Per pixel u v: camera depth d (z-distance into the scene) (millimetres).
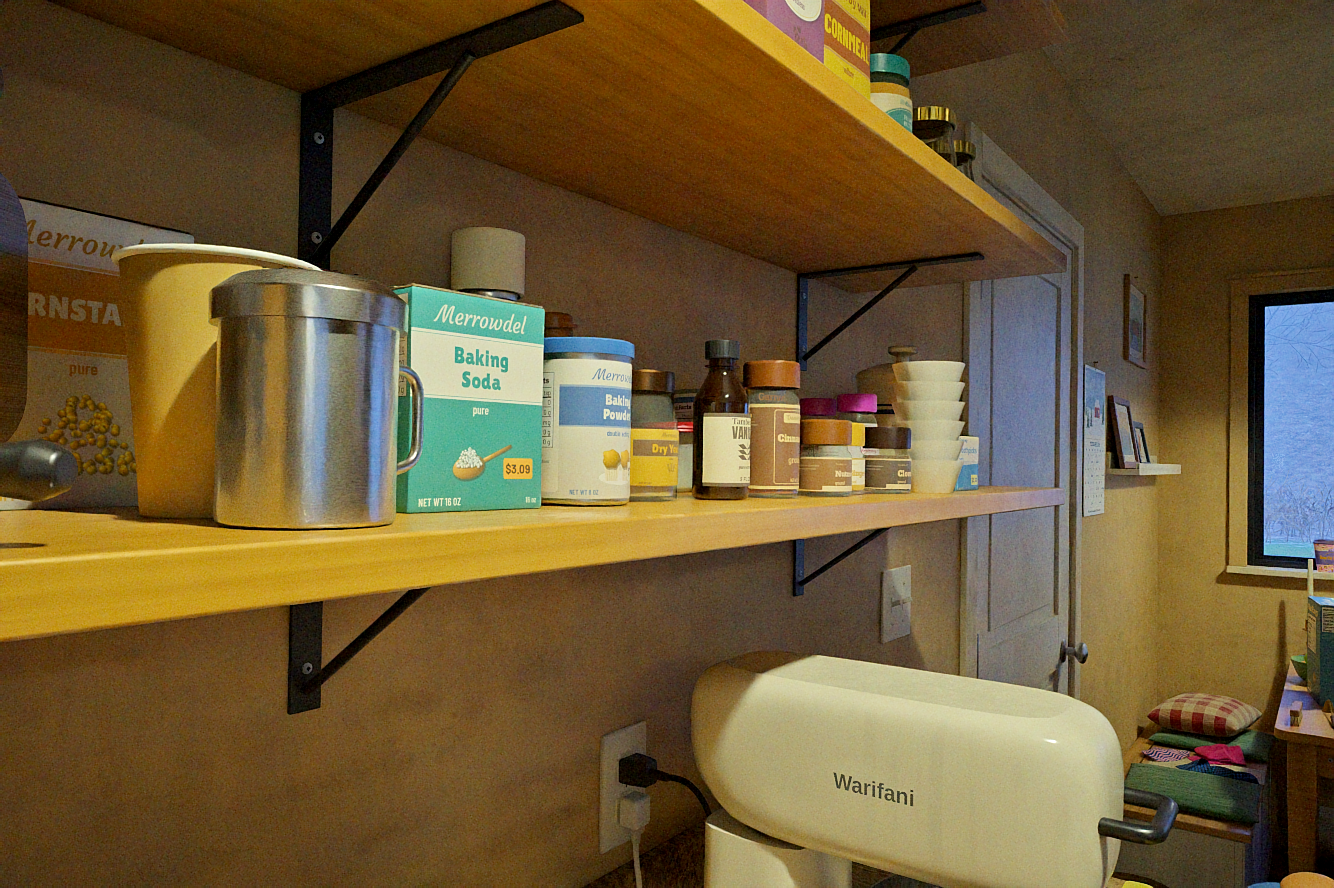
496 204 794
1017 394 2111
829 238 1035
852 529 670
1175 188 3370
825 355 1304
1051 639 2351
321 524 352
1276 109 2613
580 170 804
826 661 748
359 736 684
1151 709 3608
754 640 1148
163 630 570
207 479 402
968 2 1104
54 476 269
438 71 592
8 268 390
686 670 1028
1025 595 2171
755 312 1147
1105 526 2882
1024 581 2163
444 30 543
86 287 466
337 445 355
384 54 577
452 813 757
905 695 643
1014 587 2097
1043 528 2302
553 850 854
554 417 552
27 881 511
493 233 693
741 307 1120
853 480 814
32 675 513
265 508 348
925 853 607
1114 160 2978
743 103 647
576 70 596
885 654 1481
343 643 673
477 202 777
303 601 315
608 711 918
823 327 1299
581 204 883
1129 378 3205
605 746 906
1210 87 2469
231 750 605
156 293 396
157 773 567
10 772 504
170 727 574
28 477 265
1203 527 3634
